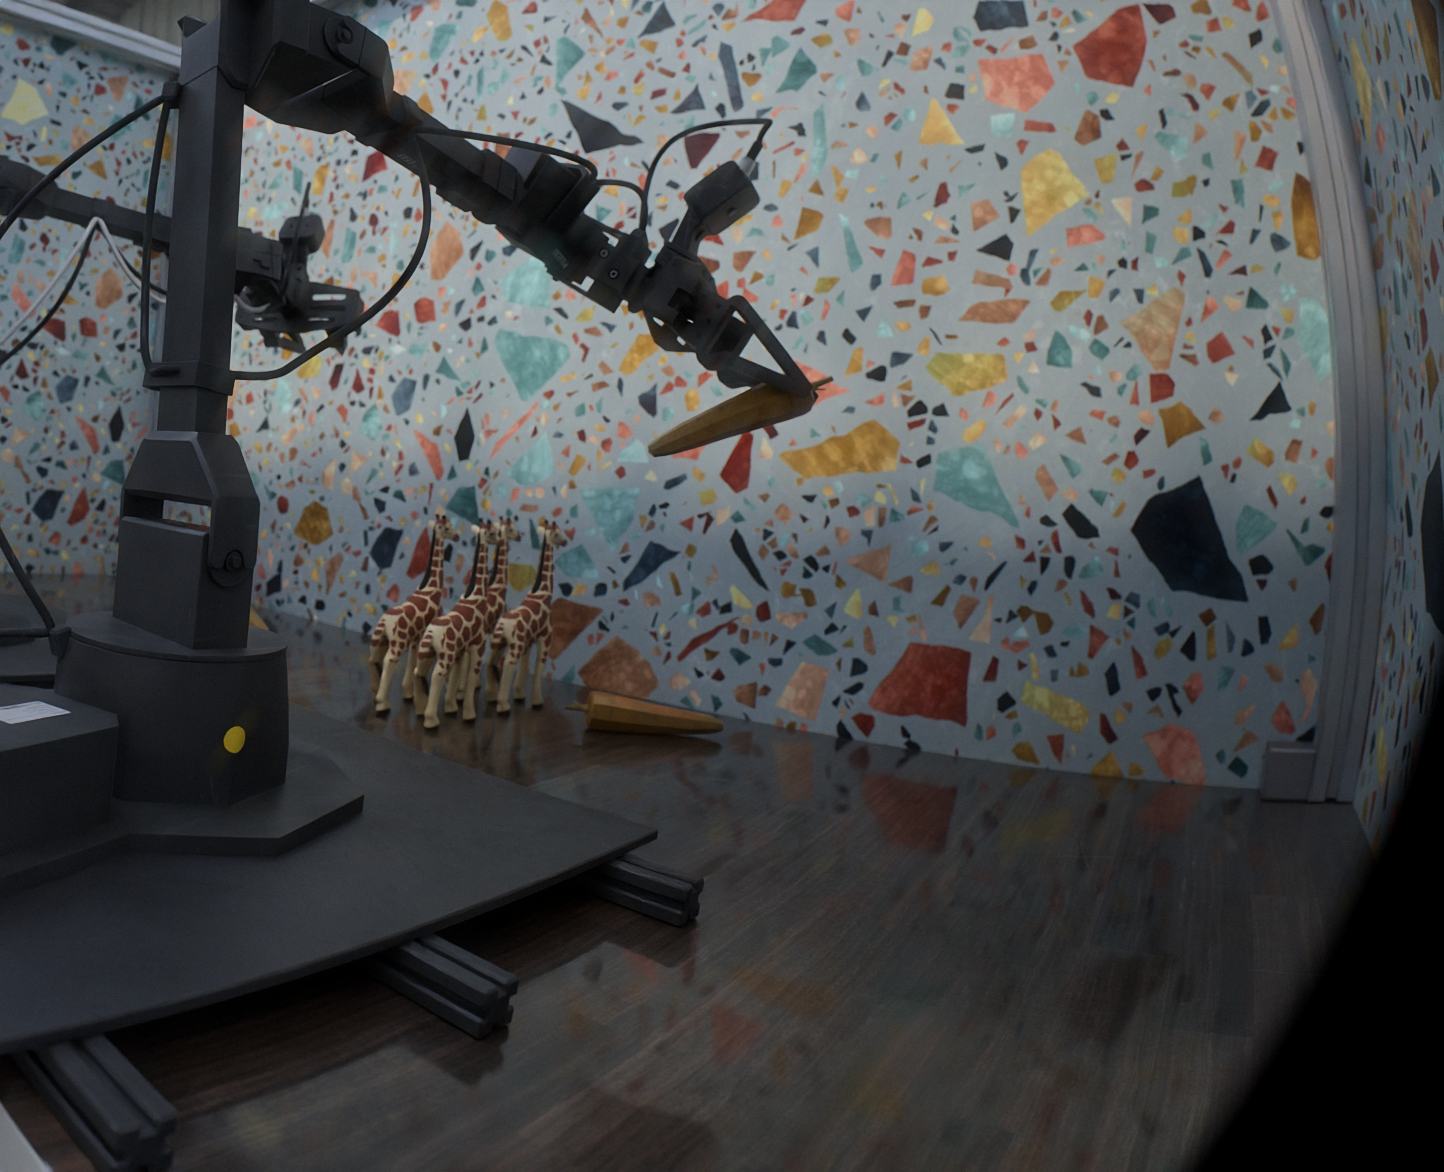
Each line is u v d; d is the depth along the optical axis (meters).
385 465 1.177
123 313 1.630
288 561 1.311
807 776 0.545
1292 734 0.320
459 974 0.284
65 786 0.365
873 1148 0.172
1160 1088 0.137
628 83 0.933
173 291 0.520
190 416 0.486
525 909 0.373
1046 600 0.517
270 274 0.944
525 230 0.643
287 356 1.387
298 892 0.341
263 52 0.505
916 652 0.600
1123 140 0.499
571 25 1.009
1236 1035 0.137
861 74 0.706
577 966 0.317
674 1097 0.222
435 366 1.129
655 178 0.893
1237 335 0.411
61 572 1.527
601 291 0.636
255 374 0.500
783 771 0.561
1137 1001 0.190
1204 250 0.438
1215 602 0.399
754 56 0.804
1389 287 0.269
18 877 0.325
